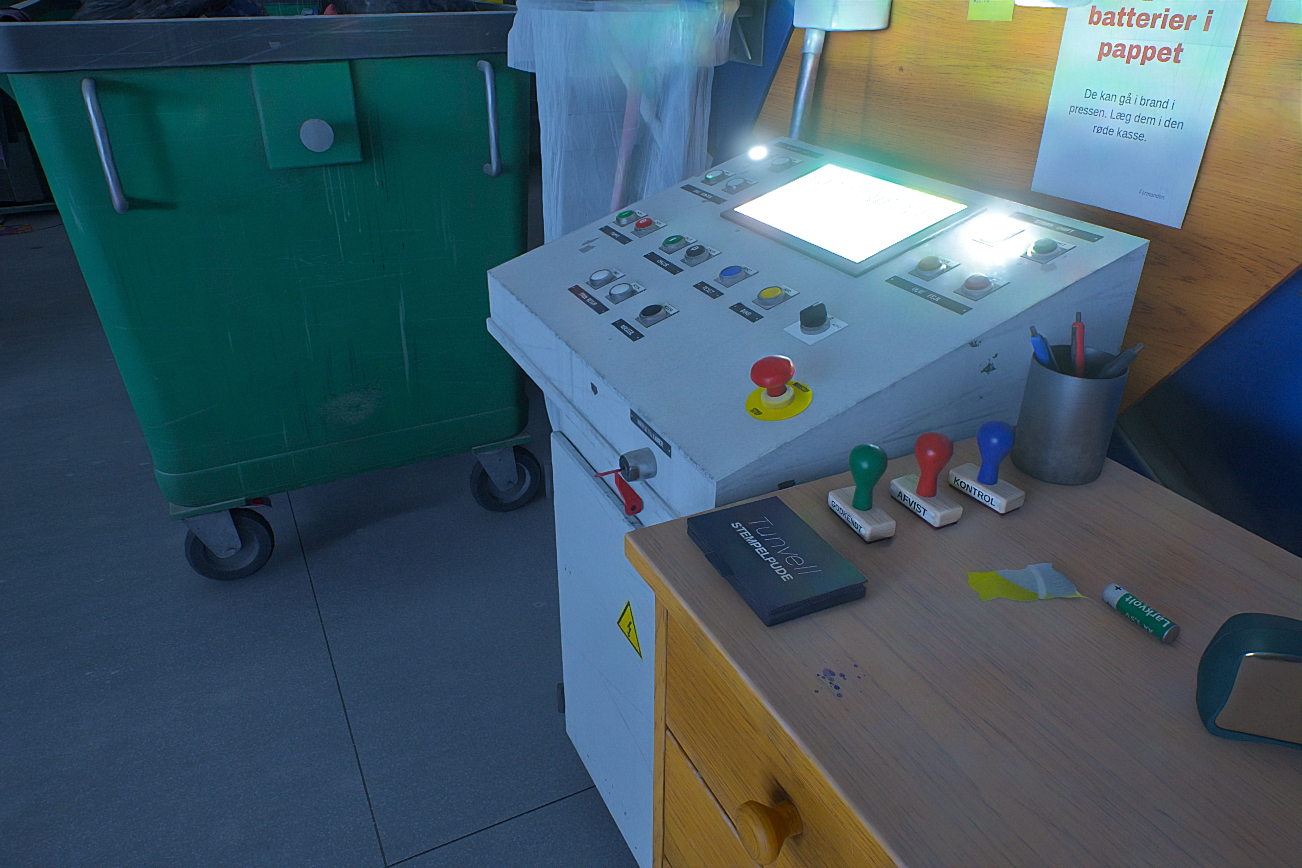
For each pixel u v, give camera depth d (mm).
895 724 520
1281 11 848
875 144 1395
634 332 974
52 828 1584
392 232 1930
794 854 590
